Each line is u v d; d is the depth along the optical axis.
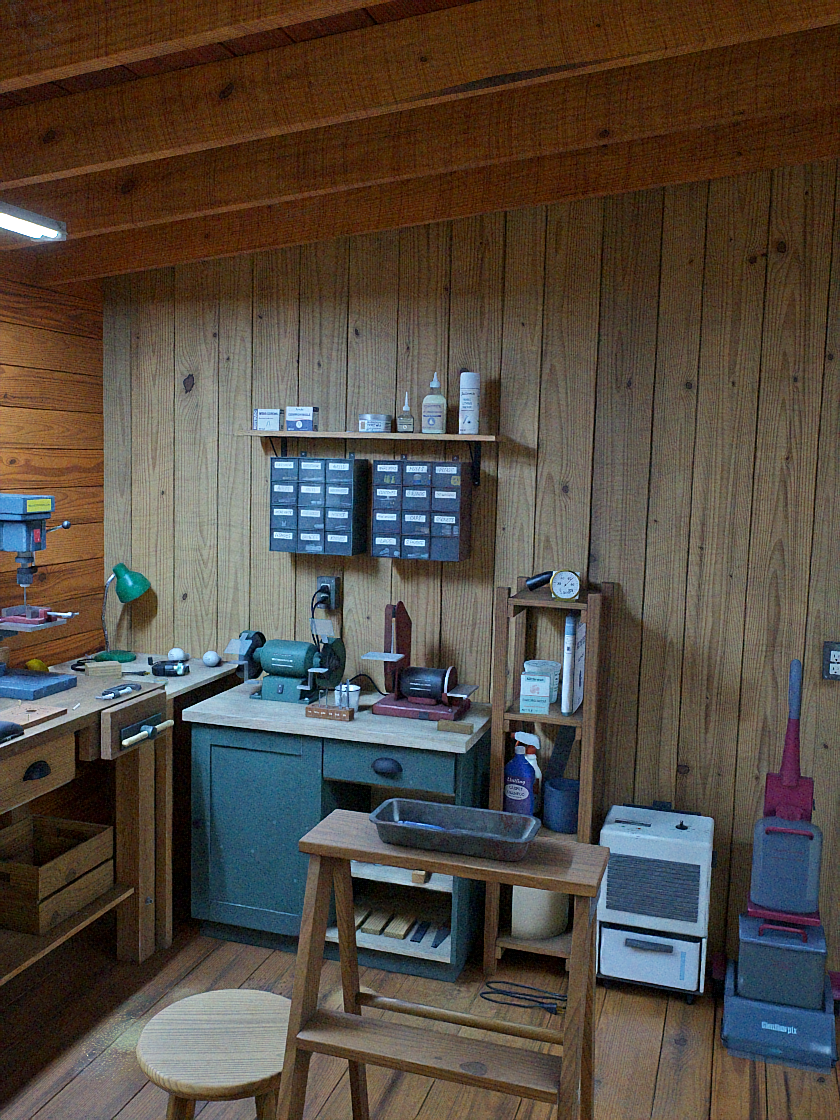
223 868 3.392
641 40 1.961
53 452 3.646
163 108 2.280
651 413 3.297
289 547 3.715
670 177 2.851
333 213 3.160
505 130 2.516
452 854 1.557
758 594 3.247
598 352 3.332
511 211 3.373
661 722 3.378
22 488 3.504
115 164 2.356
